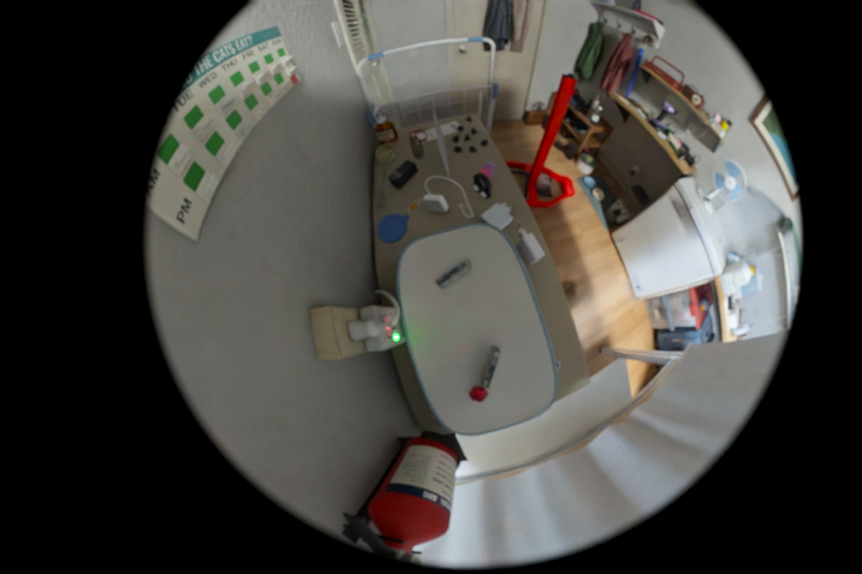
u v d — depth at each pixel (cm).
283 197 17.7
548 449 58.7
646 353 60.8
